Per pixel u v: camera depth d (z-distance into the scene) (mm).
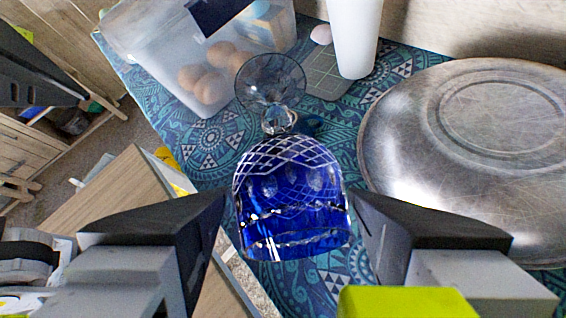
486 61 266
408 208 80
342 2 302
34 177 1931
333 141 375
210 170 424
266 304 1037
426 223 65
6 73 89
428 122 248
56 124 1980
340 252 291
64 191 1889
